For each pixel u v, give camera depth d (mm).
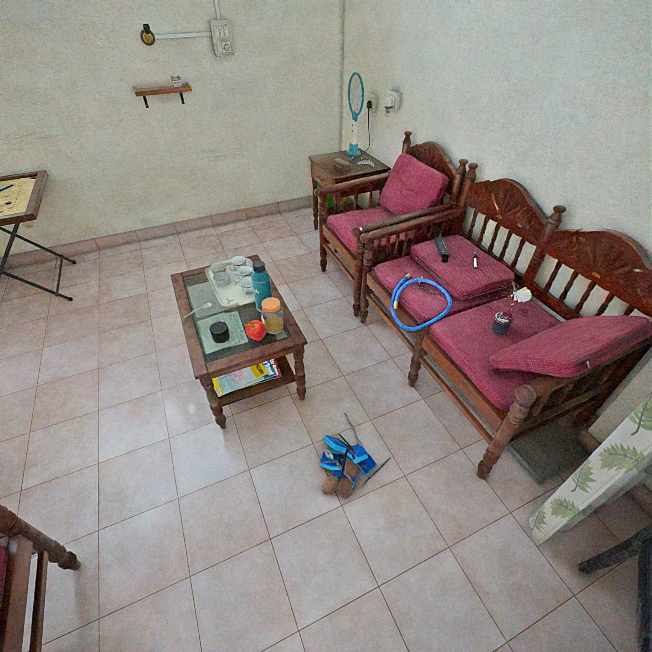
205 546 1420
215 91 2646
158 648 1203
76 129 2460
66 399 1923
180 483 1599
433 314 1699
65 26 2144
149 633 1231
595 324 1331
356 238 2187
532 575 1342
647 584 951
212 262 2840
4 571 1004
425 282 1868
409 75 2223
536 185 1668
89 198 2741
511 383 1402
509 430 1329
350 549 1410
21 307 2468
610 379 1495
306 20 2603
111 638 1222
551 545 1413
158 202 2956
